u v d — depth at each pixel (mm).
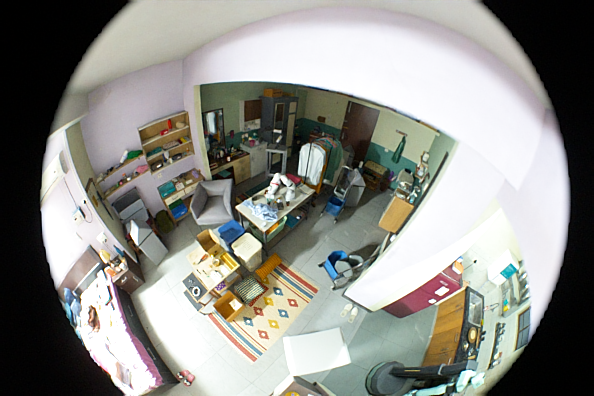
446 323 1342
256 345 1449
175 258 2084
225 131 3131
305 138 5584
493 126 324
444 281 1123
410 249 1129
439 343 1146
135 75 930
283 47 741
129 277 1232
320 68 719
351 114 4194
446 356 812
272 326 1695
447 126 502
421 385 718
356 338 1644
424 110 541
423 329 1628
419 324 1714
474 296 1244
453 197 755
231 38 870
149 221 1942
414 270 1183
